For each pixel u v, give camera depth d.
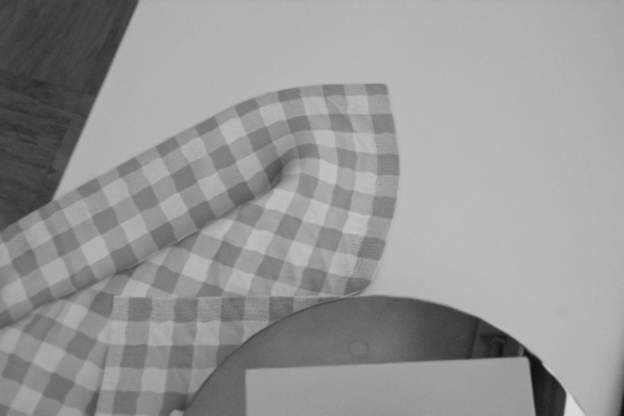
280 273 0.623
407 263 0.629
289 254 0.625
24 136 1.270
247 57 0.683
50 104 1.286
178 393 0.582
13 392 0.597
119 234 0.638
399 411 0.480
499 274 0.625
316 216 0.629
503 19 0.690
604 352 0.607
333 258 0.629
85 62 1.306
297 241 0.625
